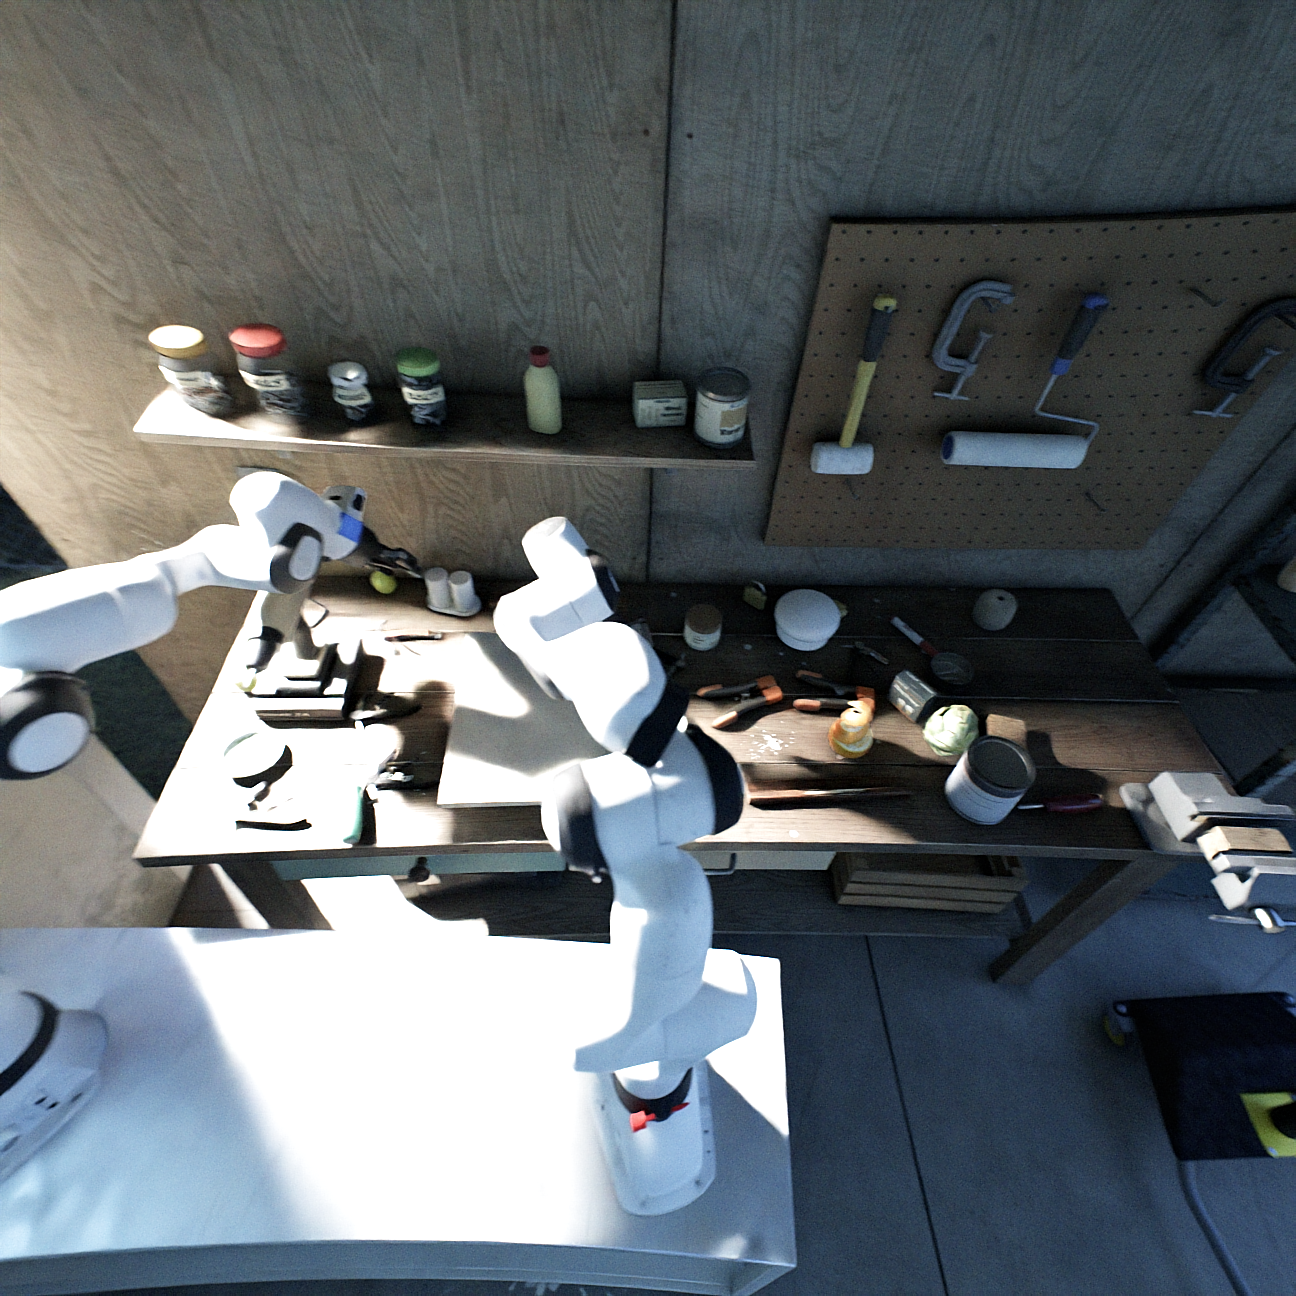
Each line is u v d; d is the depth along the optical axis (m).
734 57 1.072
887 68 1.090
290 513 1.235
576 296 1.286
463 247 1.229
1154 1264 1.803
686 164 1.155
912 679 1.540
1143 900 2.301
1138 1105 1.977
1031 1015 2.077
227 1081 1.236
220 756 1.402
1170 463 1.559
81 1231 1.138
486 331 1.326
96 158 1.158
